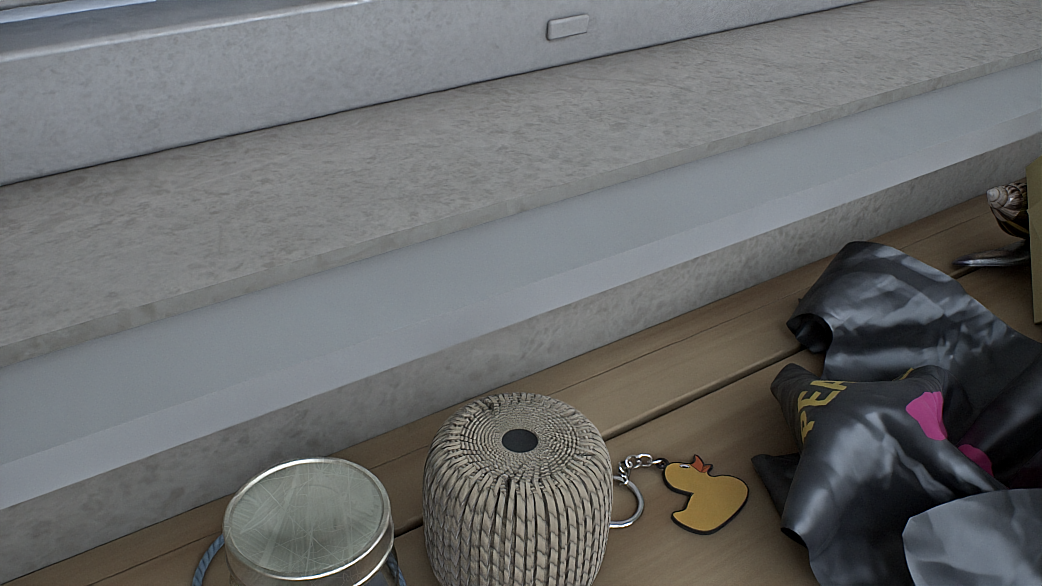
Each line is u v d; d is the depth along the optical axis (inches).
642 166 19.17
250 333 14.54
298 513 12.82
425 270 16.17
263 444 17.05
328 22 19.38
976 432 17.73
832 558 15.47
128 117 18.01
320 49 19.57
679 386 20.04
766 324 22.04
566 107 21.29
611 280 17.24
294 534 12.52
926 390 16.25
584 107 21.33
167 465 16.07
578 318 20.33
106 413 12.98
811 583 15.80
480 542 13.77
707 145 19.99
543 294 16.39
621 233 17.53
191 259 15.49
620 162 19.02
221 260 15.50
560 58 23.25
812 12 27.82
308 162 18.58
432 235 16.94
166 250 15.70
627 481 17.38
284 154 18.85
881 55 24.96
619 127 20.46
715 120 20.95
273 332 14.60
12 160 17.18
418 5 20.36
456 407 19.31
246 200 17.22
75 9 18.39
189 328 14.53
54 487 12.72
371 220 16.75
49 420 12.80
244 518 12.76
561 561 13.93
